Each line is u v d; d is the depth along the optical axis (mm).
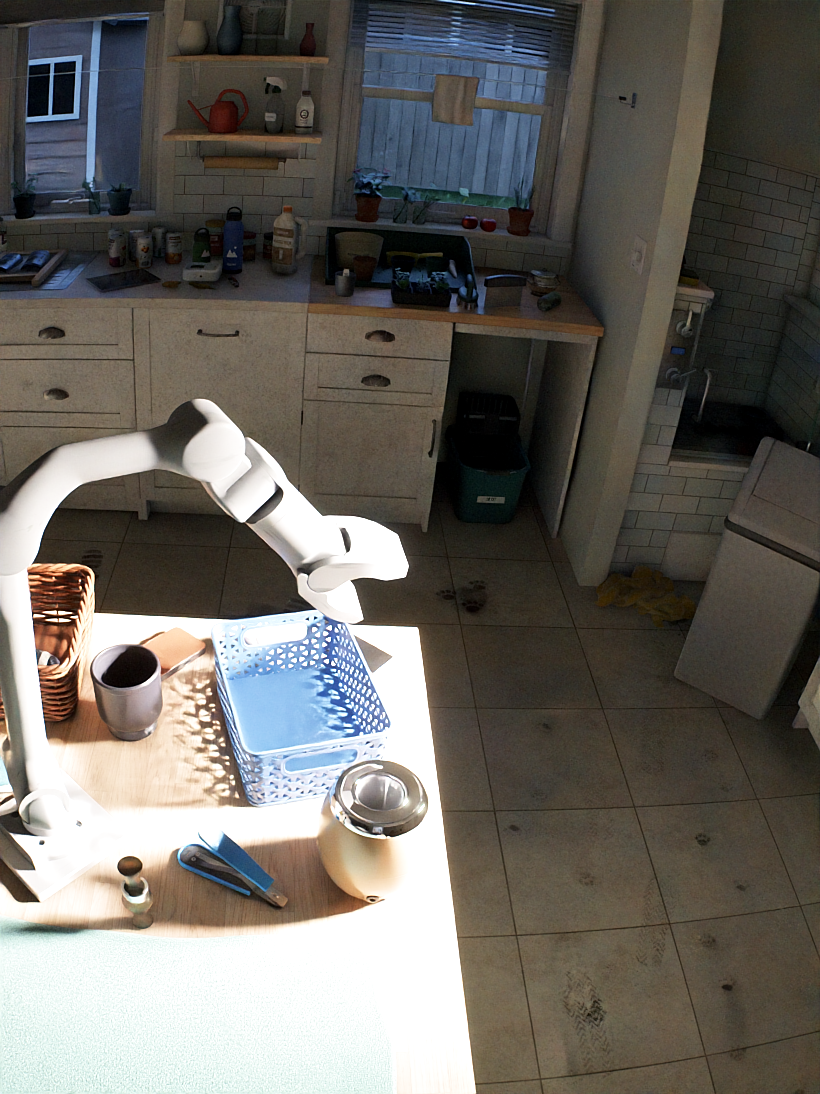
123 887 922
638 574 3209
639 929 2009
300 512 962
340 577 1011
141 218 3215
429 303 2927
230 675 1335
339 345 2977
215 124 2907
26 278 2898
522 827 2274
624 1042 1731
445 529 3479
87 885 999
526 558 3362
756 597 2520
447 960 973
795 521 2385
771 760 2540
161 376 2999
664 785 2434
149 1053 816
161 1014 862
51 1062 779
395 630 1491
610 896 2094
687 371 2796
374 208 3280
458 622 2995
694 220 3348
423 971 957
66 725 1224
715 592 2605
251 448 909
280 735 1253
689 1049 1708
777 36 2882
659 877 2151
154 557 3136
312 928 994
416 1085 826
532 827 2277
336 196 3312
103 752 1191
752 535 2446
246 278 3041
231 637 1301
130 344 2914
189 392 3042
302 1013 890
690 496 3117
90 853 1024
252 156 3126
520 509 3667
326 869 1023
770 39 2891
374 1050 856
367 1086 816
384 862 967
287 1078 816
